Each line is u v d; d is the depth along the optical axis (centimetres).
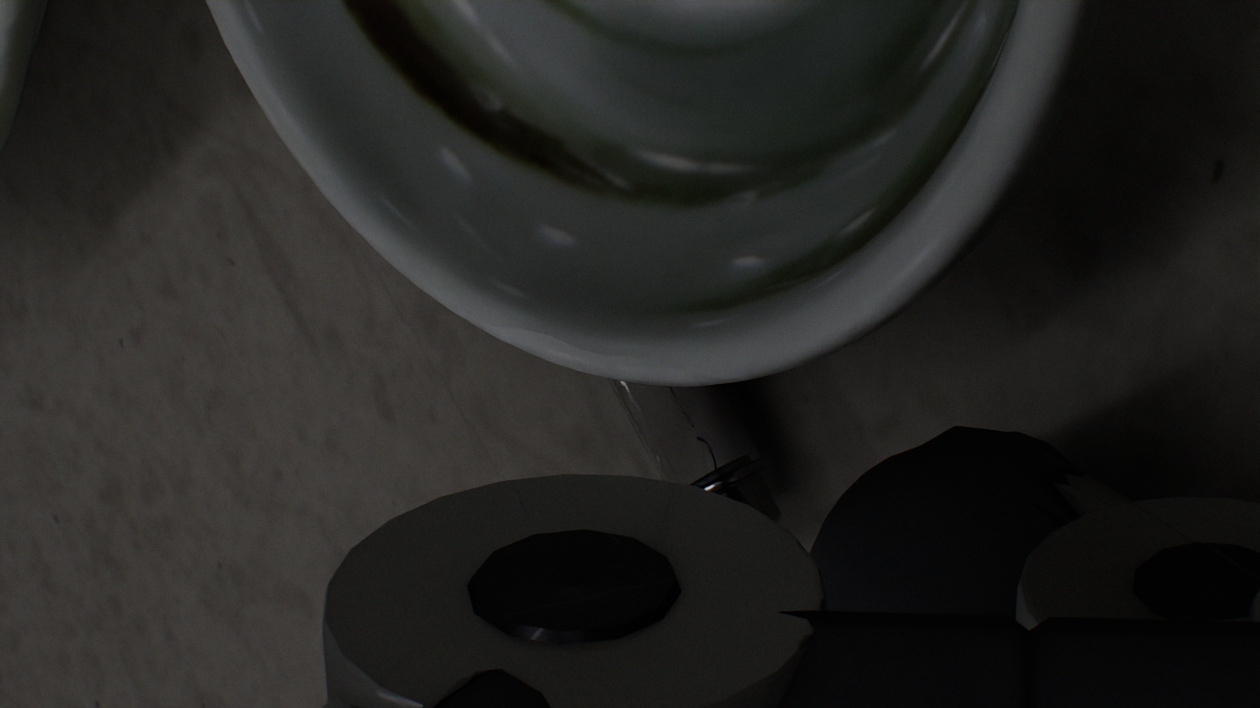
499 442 27.3
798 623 13.2
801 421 24.6
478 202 23.9
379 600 13.5
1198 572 19.2
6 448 33.2
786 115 22.4
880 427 24.0
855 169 21.7
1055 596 19.0
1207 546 19.5
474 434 27.5
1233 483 21.8
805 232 21.9
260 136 28.5
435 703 12.6
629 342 22.4
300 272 28.6
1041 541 19.9
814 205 22.0
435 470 28.1
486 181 24.0
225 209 29.2
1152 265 21.8
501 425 27.2
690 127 23.1
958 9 20.9
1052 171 22.1
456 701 12.5
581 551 13.7
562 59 23.9
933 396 23.6
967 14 20.8
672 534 13.9
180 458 30.9
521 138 24.0
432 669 12.9
